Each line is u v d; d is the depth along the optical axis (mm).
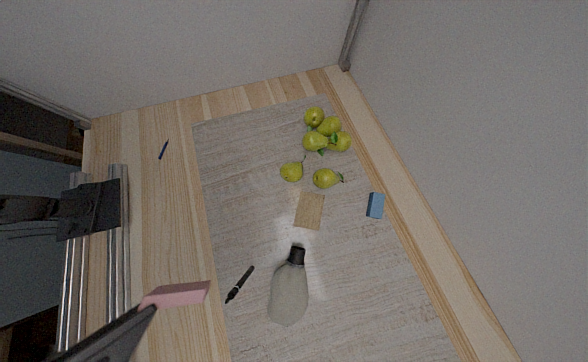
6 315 553
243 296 358
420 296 345
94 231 377
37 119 1175
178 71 442
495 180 258
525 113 206
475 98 249
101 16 307
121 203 418
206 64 442
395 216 395
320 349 325
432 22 270
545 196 213
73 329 335
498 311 321
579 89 167
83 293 366
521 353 305
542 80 186
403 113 384
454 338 323
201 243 395
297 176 372
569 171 189
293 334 334
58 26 306
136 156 474
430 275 356
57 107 441
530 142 210
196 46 394
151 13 319
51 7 282
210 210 417
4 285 566
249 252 384
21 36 307
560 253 217
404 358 316
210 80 491
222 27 370
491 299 326
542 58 182
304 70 540
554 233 216
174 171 455
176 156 468
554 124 188
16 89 376
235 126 489
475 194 292
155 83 459
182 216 416
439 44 271
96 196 393
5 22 286
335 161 443
